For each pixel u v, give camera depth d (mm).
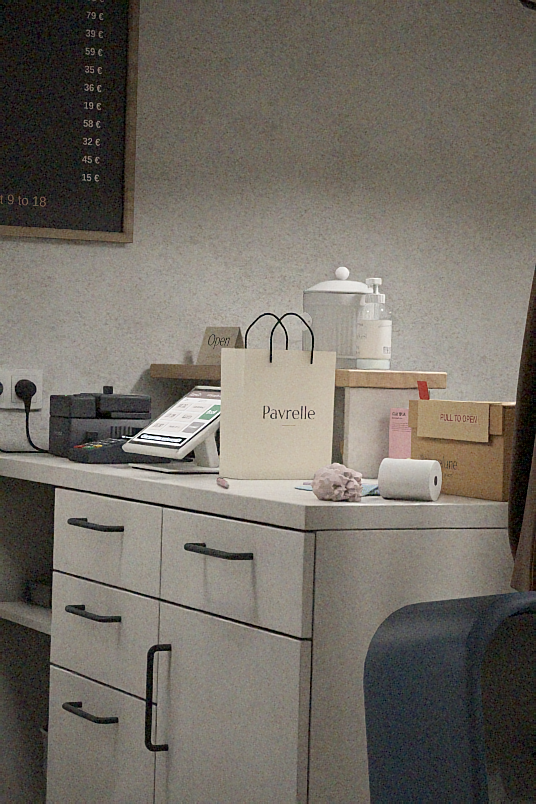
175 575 3216
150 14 4256
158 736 3263
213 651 3090
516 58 4682
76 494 3589
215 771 3077
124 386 4254
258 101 4378
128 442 3696
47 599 4028
